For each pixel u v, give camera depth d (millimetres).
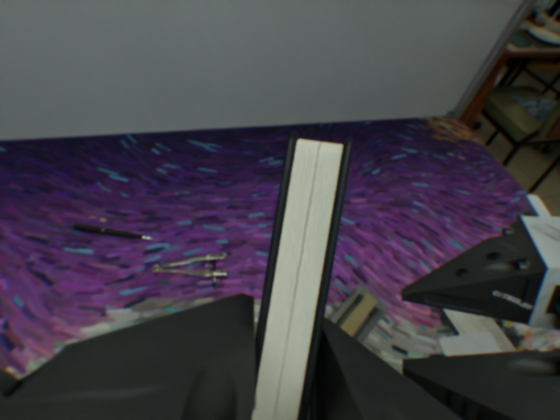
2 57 566
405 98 892
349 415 65
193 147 746
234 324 79
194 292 536
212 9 598
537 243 163
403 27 729
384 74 812
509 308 168
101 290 516
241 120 802
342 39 711
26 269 519
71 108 666
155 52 628
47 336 465
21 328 466
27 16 532
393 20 709
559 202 2113
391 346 527
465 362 135
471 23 768
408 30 738
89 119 694
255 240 615
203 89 712
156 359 57
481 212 751
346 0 650
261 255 597
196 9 591
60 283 513
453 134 933
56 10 537
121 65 629
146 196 642
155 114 727
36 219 576
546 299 159
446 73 864
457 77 885
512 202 788
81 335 472
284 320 80
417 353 527
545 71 3400
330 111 856
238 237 614
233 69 696
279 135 818
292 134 79
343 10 664
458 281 170
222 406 54
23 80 603
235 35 644
